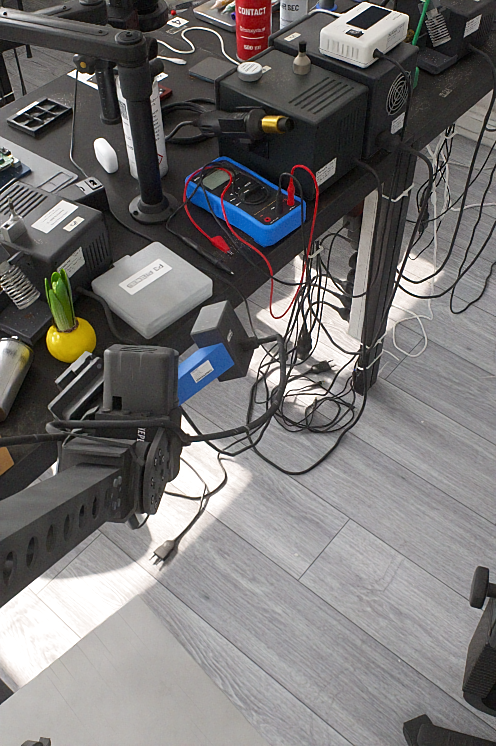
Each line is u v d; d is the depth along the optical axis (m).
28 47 2.978
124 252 1.122
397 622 1.496
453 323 2.015
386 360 1.937
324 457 1.744
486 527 1.625
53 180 1.238
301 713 1.389
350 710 1.390
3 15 1.018
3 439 0.465
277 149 1.152
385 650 1.460
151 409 0.614
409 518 1.644
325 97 1.110
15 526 0.347
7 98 2.269
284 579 1.561
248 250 1.118
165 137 1.268
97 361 0.709
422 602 1.521
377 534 1.622
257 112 1.084
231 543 1.617
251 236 1.123
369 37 1.116
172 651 0.735
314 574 1.566
